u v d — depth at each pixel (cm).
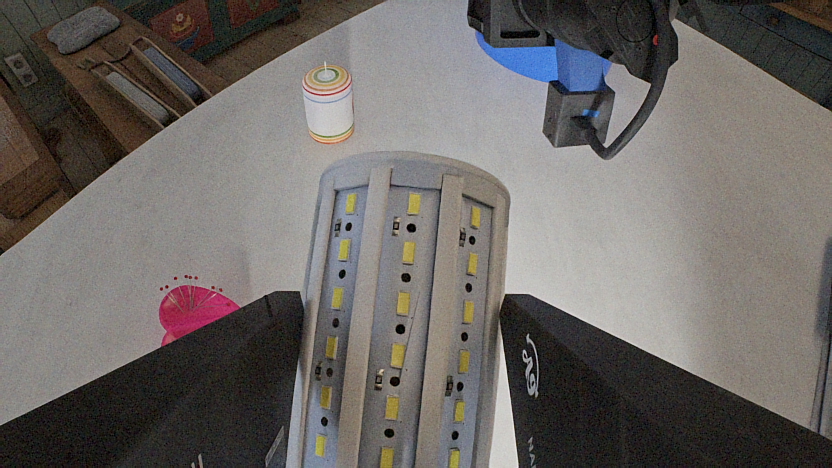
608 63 59.2
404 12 68.6
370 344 10.6
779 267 44.3
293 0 219.9
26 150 47.6
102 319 36.3
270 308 9.7
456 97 56.5
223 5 187.8
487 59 62.1
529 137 53.1
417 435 10.1
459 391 10.9
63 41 110.8
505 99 57.0
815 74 182.6
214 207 44.6
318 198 13.3
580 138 28.4
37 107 170.3
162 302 35.3
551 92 29.5
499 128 53.6
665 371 6.0
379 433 10.0
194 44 187.5
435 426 10.1
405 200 11.6
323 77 45.3
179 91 94.6
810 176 54.6
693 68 67.5
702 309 40.8
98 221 42.5
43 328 34.8
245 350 7.3
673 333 39.2
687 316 40.3
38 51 158.5
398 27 65.7
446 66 60.3
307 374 11.1
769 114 62.8
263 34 220.8
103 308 36.9
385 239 11.3
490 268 12.1
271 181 46.9
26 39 152.1
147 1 154.0
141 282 39.0
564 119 29.3
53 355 33.5
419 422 10.0
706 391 5.1
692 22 214.7
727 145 56.2
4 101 53.4
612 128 55.5
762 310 40.8
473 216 12.0
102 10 122.3
